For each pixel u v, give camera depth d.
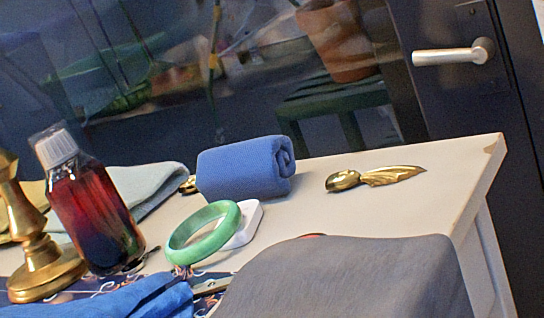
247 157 0.630
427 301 0.436
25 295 0.630
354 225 0.541
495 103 0.704
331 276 0.469
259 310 0.477
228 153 0.643
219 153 0.649
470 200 0.515
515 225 0.755
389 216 0.533
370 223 0.534
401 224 0.515
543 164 0.699
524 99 0.679
